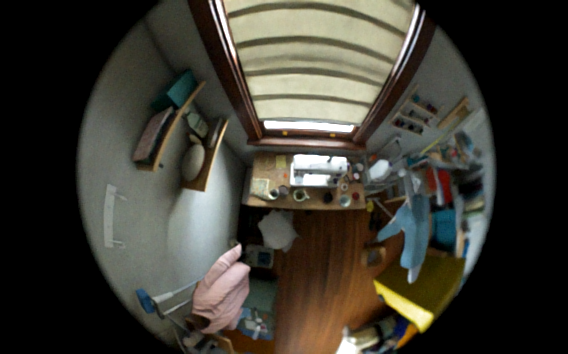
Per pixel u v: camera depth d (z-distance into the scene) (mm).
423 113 425
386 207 1526
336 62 381
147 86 218
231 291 460
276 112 730
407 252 560
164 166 434
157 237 329
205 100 586
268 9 176
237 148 1174
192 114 531
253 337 387
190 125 550
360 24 176
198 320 162
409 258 526
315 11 175
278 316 994
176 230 478
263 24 240
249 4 144
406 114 474
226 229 1083
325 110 676
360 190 948
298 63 416
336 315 915
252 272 1327
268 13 193
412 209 687
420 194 724
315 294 1145
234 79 466
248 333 414
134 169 248
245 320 503
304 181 925
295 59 398
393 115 556
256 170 1074
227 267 543
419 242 552
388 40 185
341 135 916
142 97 216
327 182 911
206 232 766
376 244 1335
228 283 463
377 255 1245
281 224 1155
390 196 1513
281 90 570
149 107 276
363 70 378
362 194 934
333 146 925
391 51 225
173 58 259
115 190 138
